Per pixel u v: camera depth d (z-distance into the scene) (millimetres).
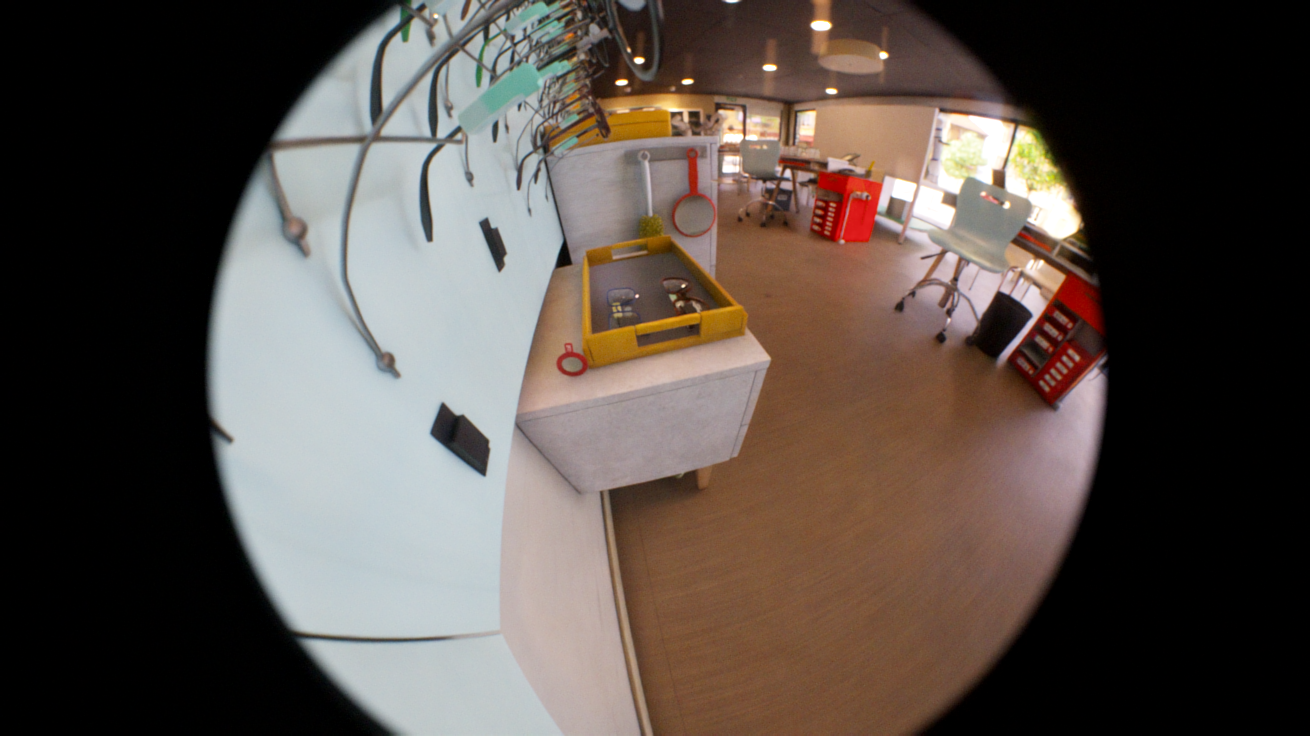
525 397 291
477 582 98
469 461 127
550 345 360
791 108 5118
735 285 1455
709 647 388
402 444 84
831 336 1070
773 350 1034
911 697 185
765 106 5149
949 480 526
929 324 1087
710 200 591
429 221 98
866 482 600
